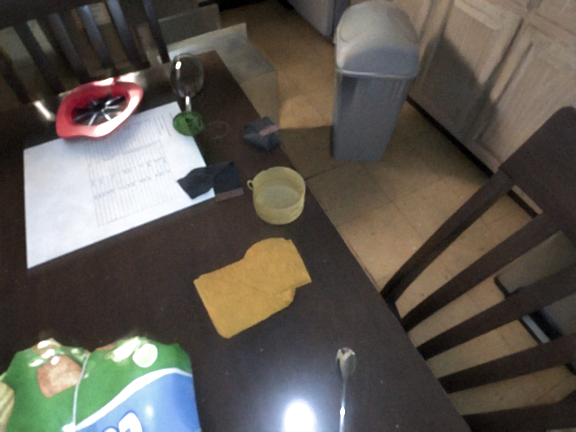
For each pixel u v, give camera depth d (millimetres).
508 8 1165
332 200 1562
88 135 704
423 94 1705
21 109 800
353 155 1658
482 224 1473
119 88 800
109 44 1861
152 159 693
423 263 662
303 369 464
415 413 430
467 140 1546
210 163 684
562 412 430
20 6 757
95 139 731
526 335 1202
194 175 653
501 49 1229
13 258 570
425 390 445
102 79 2146
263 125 734
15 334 496
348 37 1230
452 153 1716
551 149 420
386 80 1265
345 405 438
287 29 2446
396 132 1811
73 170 681
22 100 845
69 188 654
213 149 707
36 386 374
